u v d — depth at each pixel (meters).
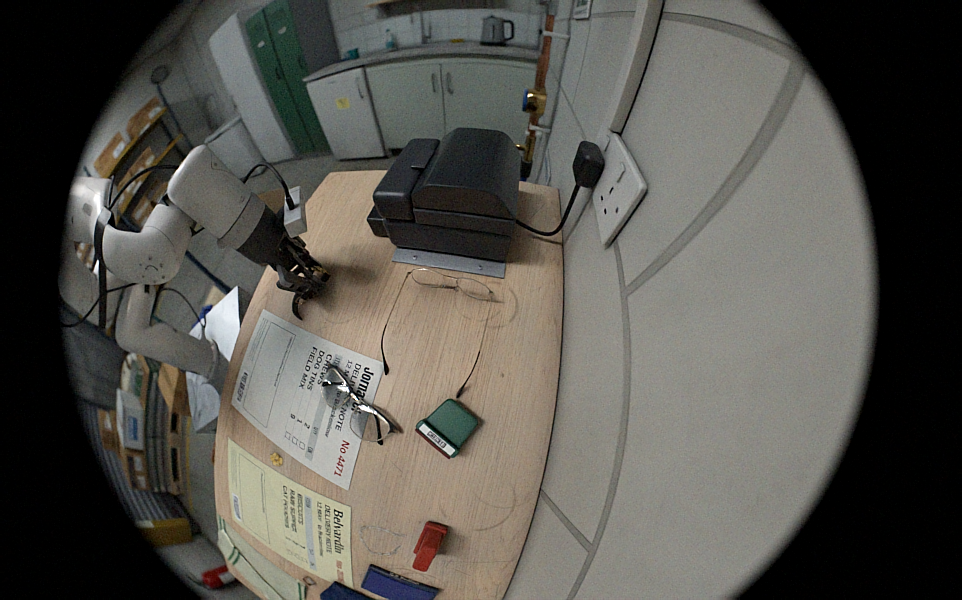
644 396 0.121
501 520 0.209
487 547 0.187
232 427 0.236
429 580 0.152
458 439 0.246
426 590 0.134
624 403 0.141
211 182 0.127
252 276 1.249
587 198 0.295
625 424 0.130
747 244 0.054
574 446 0.196
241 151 1.516
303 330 0.329
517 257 0.388
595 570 0.065
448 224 0.315
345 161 1.790
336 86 1.080
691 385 0.081
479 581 0.152
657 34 0.069
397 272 0.377
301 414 0.268
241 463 0.206
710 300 0.080
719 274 0.075
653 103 0.116
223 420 0.238
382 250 0.398
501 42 0.904
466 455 0.256
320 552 0.153
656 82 0.101
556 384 0.296
